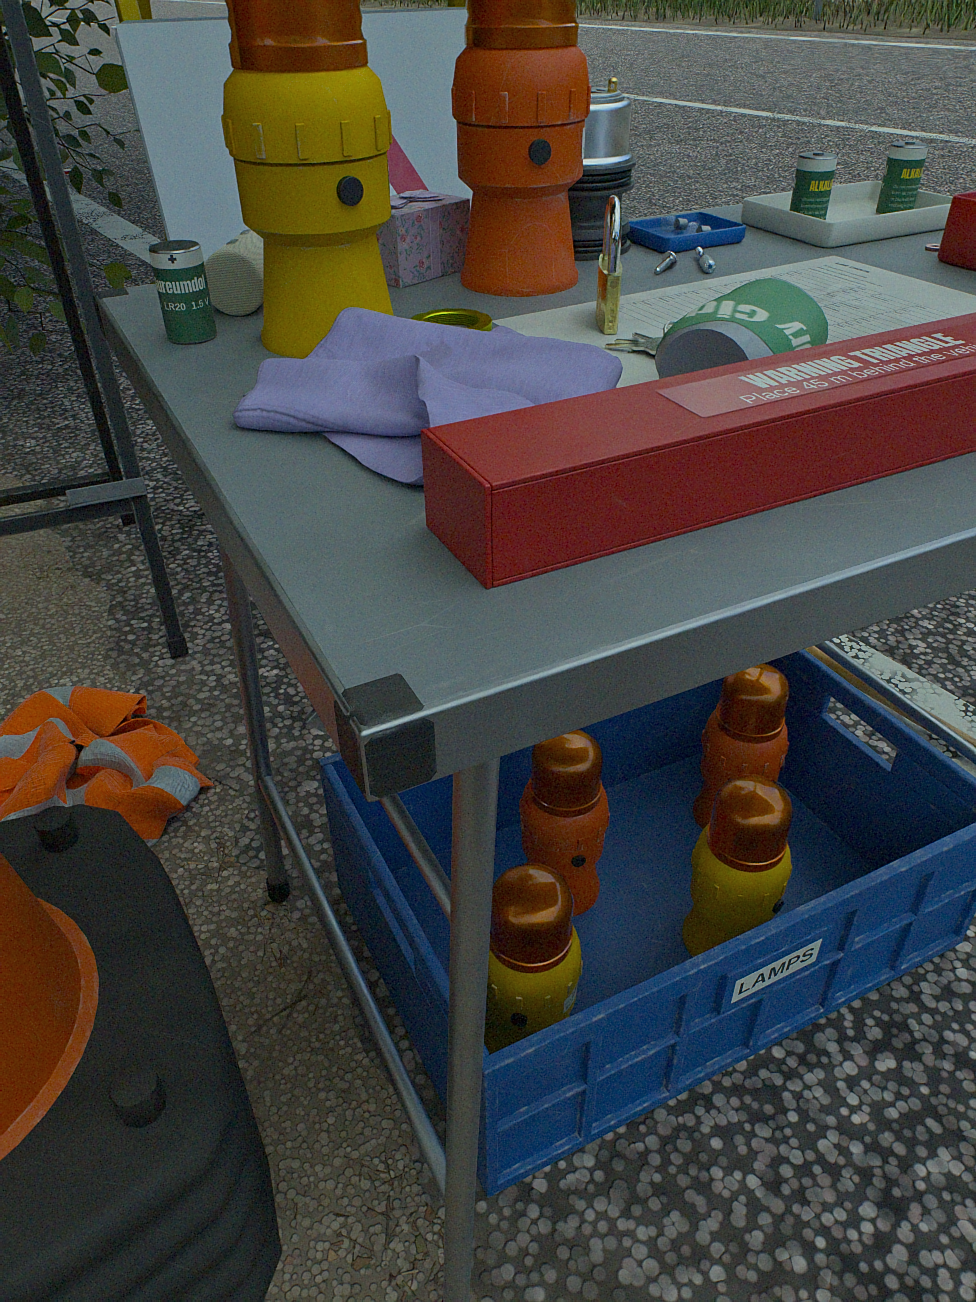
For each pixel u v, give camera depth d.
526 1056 0.740
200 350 0.629
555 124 0.657
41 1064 0.666
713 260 0.794
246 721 0.975
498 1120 0.794
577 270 0.752
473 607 0.376
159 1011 0.720
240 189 0.574
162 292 0.620
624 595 0.381
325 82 0.526
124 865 0.837
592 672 0.351
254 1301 0.780
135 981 0.741
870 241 0.838
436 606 0.376
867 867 1.144
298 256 0.584
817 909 0.843
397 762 0.329
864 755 1.101
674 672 0.374
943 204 0.887
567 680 0.348
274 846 1.080
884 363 0.455
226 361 0.611
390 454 0.478
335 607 0.377
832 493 0.450
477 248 0.718
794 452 0.424
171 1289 0.684
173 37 1.254
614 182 0.773
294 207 0.557
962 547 0.419
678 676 0.376
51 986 0.685
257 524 0.433
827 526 0.424
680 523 0.415
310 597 0.383
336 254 0.585
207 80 1.287
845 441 0.435
